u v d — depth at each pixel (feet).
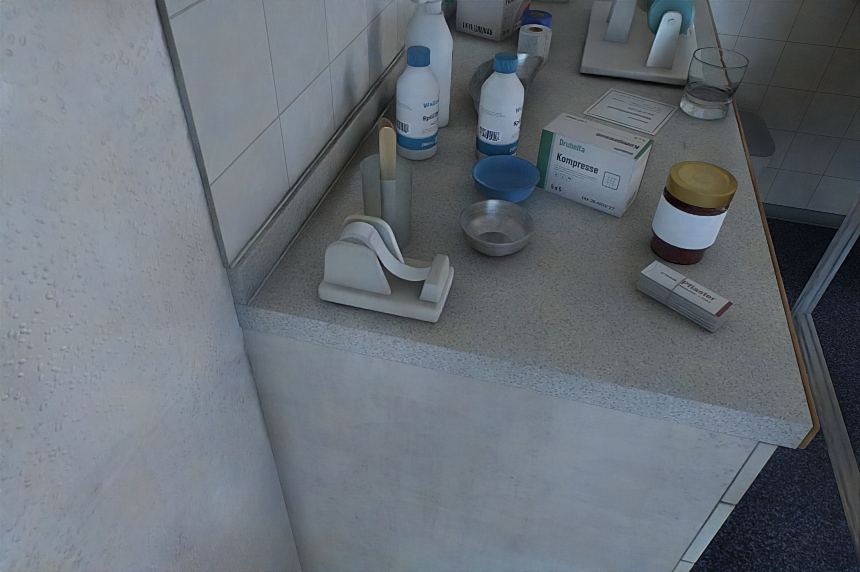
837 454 4.440
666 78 3.667
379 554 3.235
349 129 2.879
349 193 2.747
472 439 2.364
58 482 1.512
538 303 2.245
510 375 2.074
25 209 1.264
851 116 6.893
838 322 6.491
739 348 2.106
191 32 1.642
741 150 3.147
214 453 2.297
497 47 4.106
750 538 4.684
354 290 2.161
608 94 3.594
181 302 1.889
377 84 3.227
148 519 1.941
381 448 2.569
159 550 2.043
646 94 3.620
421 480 2.652
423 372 2.180
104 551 1.749
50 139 1.292
